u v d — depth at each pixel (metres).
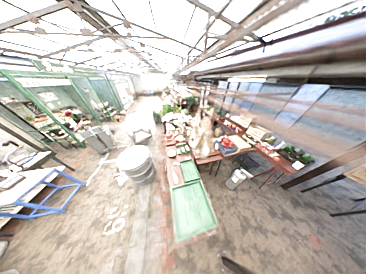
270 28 0.989
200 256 1.131
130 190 1.832
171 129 2.531
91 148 2.960
